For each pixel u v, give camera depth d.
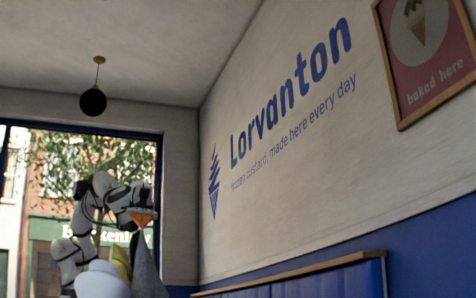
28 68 3.150
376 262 1.268
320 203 1.735
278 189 2.137
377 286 1.239
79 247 2.007
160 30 2.850
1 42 2.794
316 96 1.860
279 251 2.046
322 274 1.493
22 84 3.365
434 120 1.161
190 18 2.749
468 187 0.999
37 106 3.422
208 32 2.900
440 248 1.078
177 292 3.285
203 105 3.811
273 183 2.202
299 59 2.053
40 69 3.180
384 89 1.403
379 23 1.427
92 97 2.891
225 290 2.433
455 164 1.066
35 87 3.429
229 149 2.960
